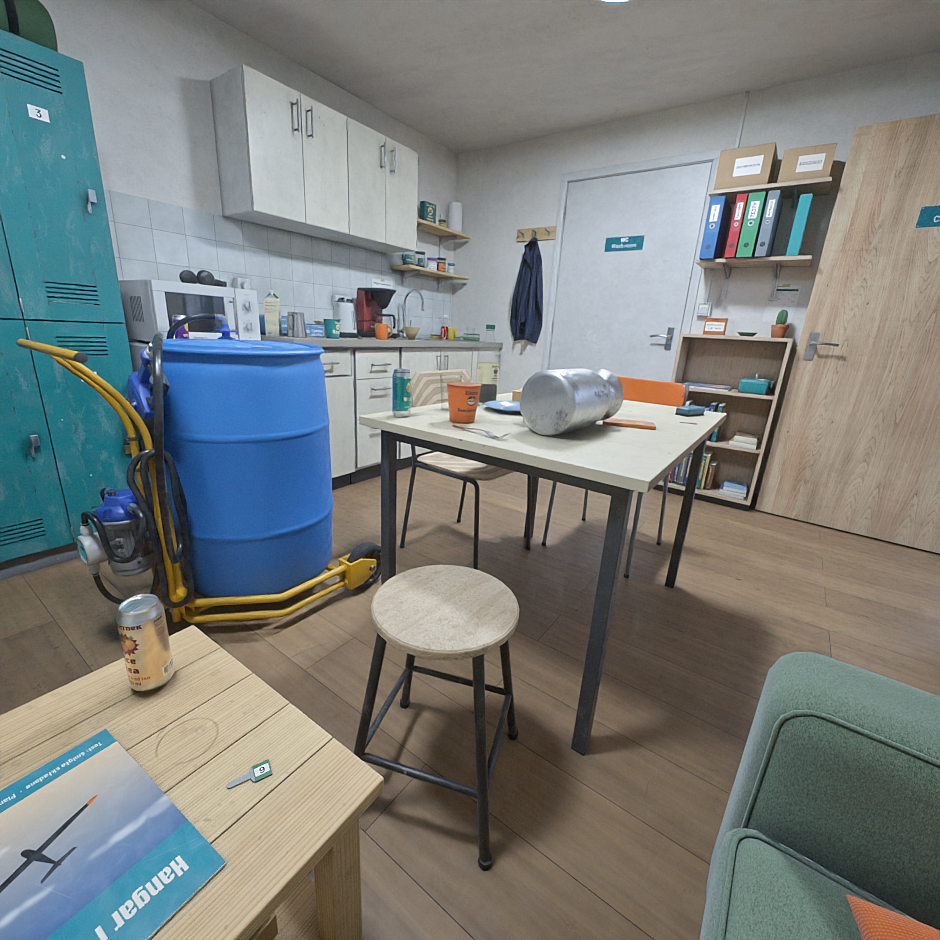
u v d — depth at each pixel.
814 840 0.534
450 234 3.620
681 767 1.084
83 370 1.095
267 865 0.477
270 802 0.539
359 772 0.581
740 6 1.913
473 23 2.113
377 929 0.763
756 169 2.407
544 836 0.918
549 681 1.329
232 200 2.301
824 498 2.571
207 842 0.491
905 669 1.465
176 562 1.270
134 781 0.551
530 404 1.145
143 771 0.563
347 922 0.618
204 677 0.720
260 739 0.619
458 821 0.937
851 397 2.411
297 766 0.585
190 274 2.172
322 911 0.614
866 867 0.506
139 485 1.353
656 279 3.028
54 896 0.439
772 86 2.487
